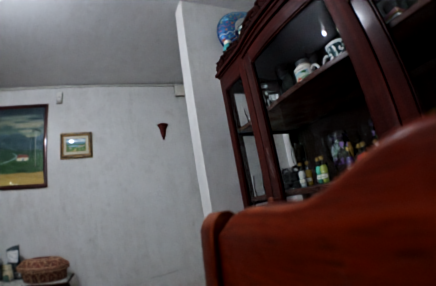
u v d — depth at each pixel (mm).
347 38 496
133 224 1871
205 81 1253
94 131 1959
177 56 1950
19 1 989
